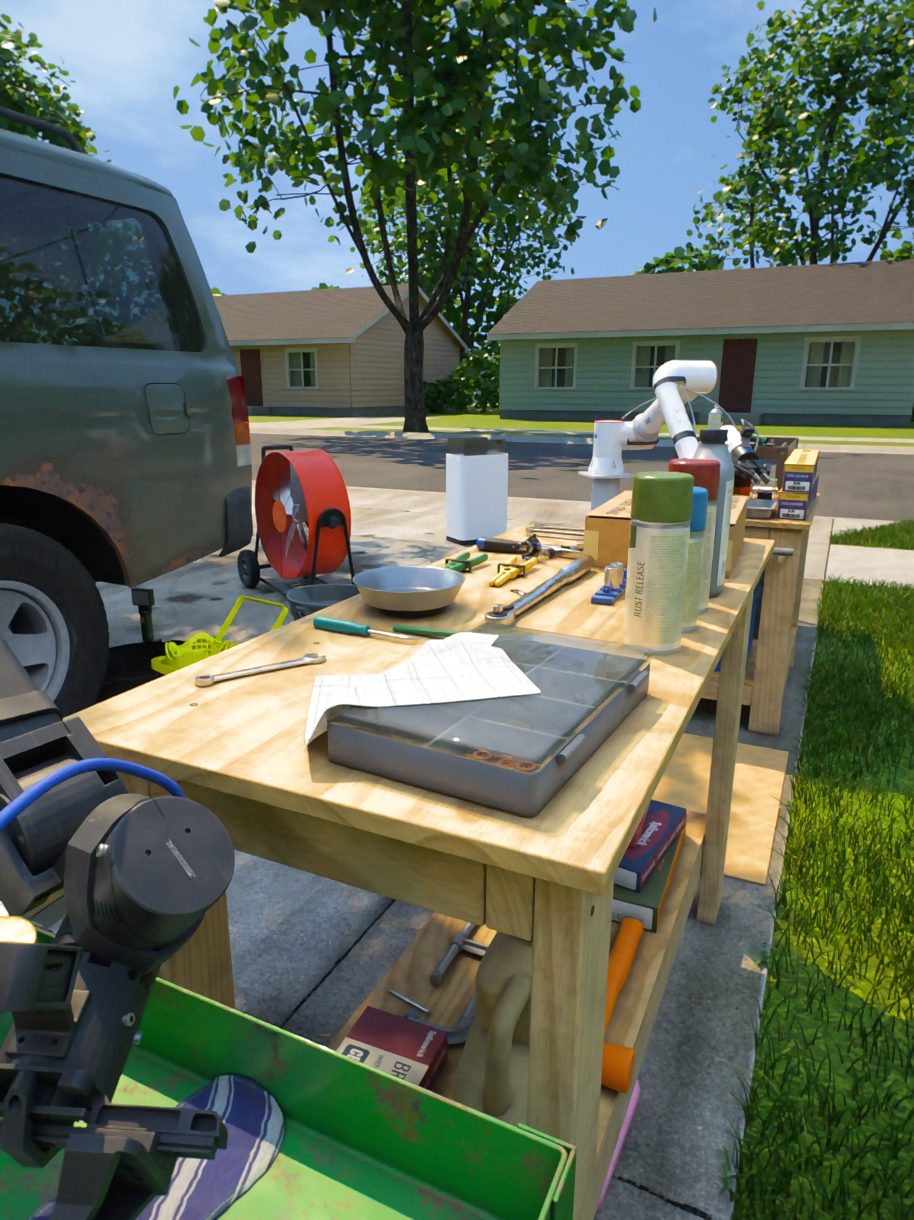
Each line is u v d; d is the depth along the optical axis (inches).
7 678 18.62
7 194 110.88
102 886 14.98
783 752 94.89
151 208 97.40
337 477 155.24
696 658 34.49
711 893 64.25
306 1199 19.28
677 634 35.11
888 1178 44.16
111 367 88.10
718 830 62.72
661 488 33.12
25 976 12.71
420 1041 41.10
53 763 17.88
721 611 41.68
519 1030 33.78
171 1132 14.15
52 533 96.01
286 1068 20.90
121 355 90.02
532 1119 24.78
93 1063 14.66
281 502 158.58
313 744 26.19
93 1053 14.73
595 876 19.46
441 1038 41.29
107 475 87.66
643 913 51.92
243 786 24.04
